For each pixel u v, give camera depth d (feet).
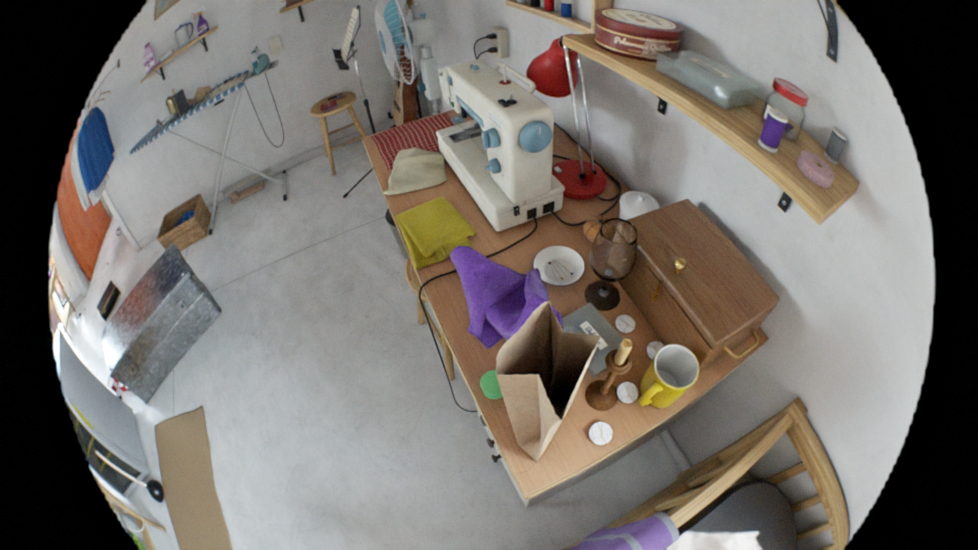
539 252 2.696
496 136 2.429
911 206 0.766
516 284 2.186
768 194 1.862
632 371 2.179
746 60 1.562
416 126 4.092
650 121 2.615
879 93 0.702
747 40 1.471
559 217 3.020
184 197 7.272
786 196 1.689
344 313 5.587
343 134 8.493
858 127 1.023
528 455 1.923
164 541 2.881
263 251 6.588
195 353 5.207
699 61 1.593
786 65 1.313
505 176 2.636
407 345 5.198
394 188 3.290
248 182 7.632
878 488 0.862
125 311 4.420
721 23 1.568
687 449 3.683
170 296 4.621
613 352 1.765
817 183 1.112
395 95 7.820
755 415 2.505
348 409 4.633
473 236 2.943
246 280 6.157
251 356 5.164
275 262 6.374
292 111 7.428
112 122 4.478
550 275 2.633
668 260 2.118
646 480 3.839
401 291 5.782
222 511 3.585
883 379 1.167
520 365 1.613
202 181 7.314
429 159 3.498
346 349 5.198
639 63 1.791
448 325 2.467
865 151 1.041
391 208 3.221
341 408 4.643
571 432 1.985
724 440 2.989
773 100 1.530
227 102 6.399
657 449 4.058
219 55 5.501
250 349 5.244
